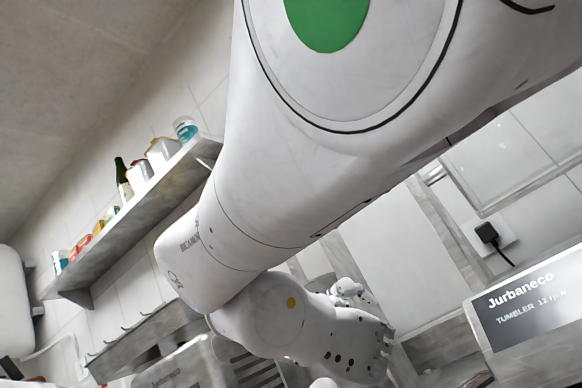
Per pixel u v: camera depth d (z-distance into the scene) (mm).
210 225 228
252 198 169
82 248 1522
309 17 91
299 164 126
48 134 1661
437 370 750
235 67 138
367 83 85
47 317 1826
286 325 336
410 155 93
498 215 796
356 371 421
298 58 100
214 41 1370
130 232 1387
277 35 104
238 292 318
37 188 1921
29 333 1727
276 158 135
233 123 156
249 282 313
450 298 841
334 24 86
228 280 278
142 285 1448
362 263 964
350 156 103
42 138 1665
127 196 1368
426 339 843
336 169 112
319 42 92
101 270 1551
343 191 120
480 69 67
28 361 1886
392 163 97
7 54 1294
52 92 1494
